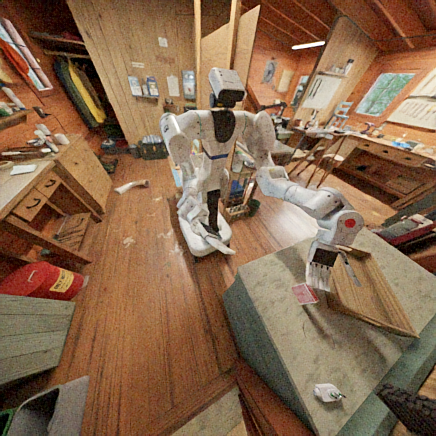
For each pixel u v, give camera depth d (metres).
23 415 0.637
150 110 2.733
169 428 0.761
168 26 2.065
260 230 1.859
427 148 2.338
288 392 0.429
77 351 0.939
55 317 0.897
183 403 0.823
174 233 1.712
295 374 0.376
